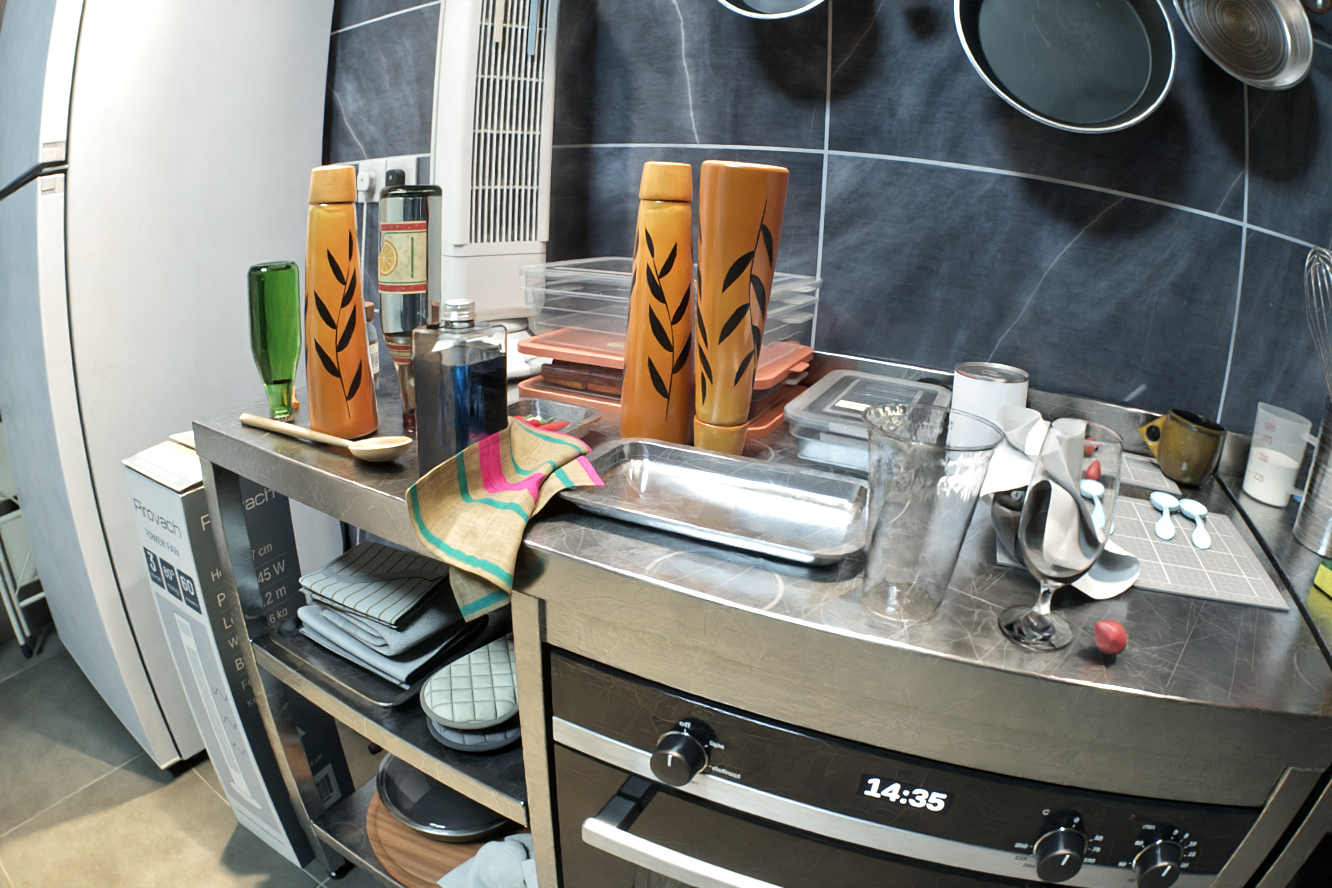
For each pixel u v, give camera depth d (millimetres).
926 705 424
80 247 869
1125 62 635
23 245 840
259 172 1184
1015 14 688
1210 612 432
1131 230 754
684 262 714
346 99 1290
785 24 889
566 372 906
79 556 973
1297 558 503
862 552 546
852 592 487
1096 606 457
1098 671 381
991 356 890
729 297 652
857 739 462
